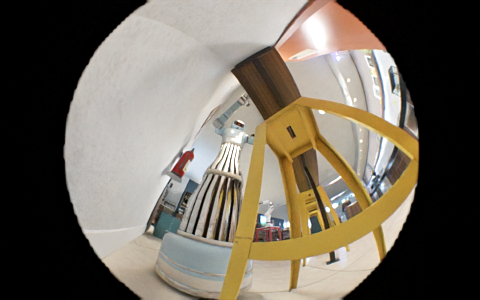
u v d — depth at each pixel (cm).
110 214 8.4
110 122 6.4
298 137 53.6
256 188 20.9
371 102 99.2
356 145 229.8
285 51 63.7
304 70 152.9
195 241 25.1
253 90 59.2
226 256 22.0
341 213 495.9
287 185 50.3
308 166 99.1
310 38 28.3
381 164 133.9
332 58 96.3
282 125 50.2
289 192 47.0
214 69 31.9
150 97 13.7
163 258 15.5
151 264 14.0
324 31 14.8
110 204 9.1
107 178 8.3
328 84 157.3
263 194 482.0
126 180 17.3
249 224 15.0
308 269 26.9
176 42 8.0
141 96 11.0
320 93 178.1
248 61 44.3
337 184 420.1
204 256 19.6
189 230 30.3
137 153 19.7
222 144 90.7
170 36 5.9
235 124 128.0
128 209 21.1
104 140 6.1
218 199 43.3
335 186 433.4
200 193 45.6
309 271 23.4
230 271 8.7
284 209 628.8
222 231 32.9
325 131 240.4
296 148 58.6
